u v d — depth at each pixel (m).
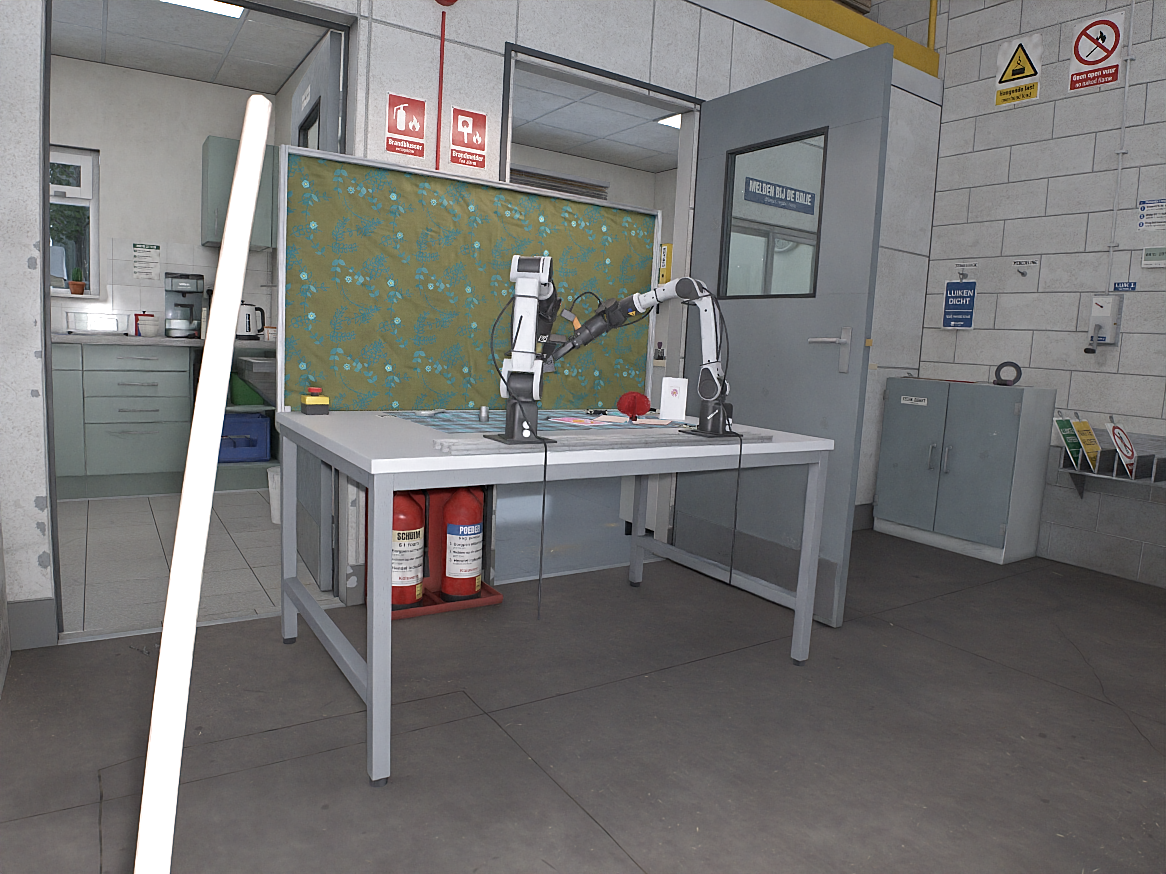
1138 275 3.480
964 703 2.172
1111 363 3.596
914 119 4.163
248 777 1.626
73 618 2.423
